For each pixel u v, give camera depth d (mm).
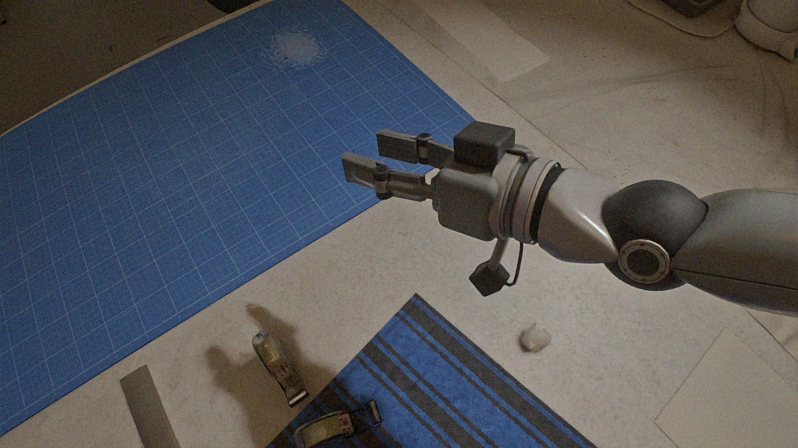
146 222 667
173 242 648
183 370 552
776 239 206
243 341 571
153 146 748
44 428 511
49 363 554
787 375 518
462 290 599
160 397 535
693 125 742
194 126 769
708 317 566
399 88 801
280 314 589
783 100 774
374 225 656
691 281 238
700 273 232
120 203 688
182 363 557
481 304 588
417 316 578
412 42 872
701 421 497
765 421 490
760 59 836
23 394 531
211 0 1318
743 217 219
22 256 642
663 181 267
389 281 609
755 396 507
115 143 756
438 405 521
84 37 2182
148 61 872
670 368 534
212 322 585
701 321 564
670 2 917
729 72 815
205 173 713
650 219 245
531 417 510
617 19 901
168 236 653
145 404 527
